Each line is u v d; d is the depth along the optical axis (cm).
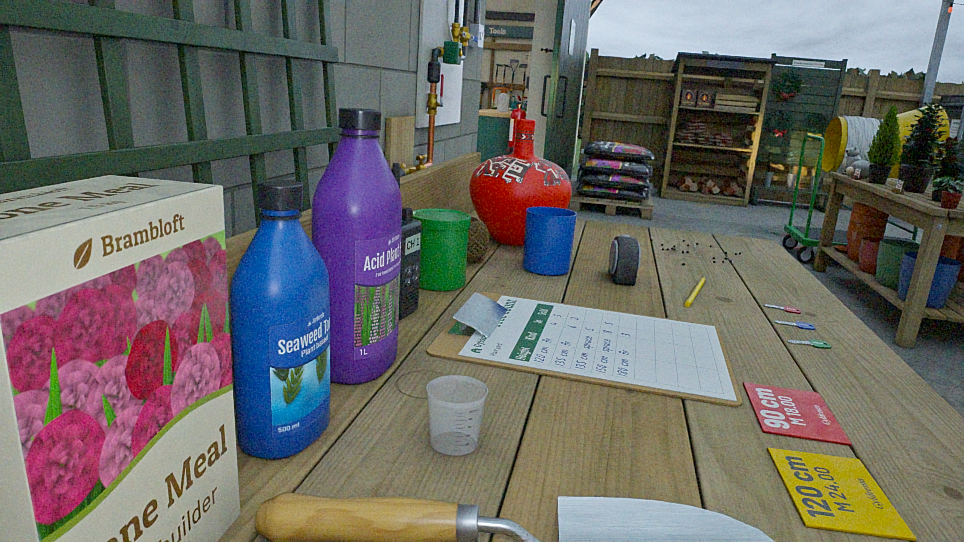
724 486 46.0
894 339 320.1
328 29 123.0
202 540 35.0
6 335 20.9
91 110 74.0
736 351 72.0
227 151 91.0
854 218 398.9
